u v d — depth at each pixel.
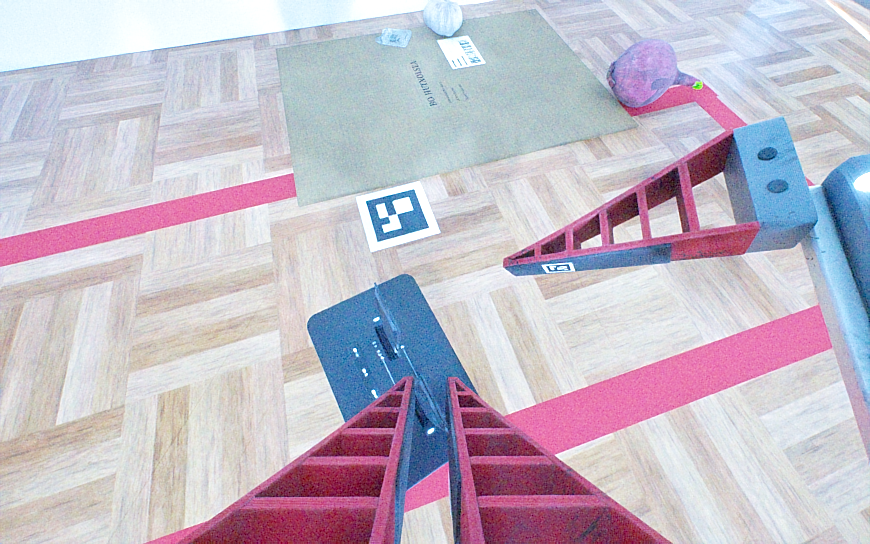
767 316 0.278
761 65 0.457
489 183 0.343
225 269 0.289
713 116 0.402
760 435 0.235
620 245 0.115
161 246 0.299
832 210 0.091
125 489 0.212
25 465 0.217
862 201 0.080
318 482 0.075
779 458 0.228
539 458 0.078
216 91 0.406
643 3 0.535
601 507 0.063
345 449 0.089
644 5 0.532
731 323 0.275
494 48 0.456
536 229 0.316
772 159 0.096
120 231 0.305
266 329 0.264
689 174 0.118
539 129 0.378
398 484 0.070
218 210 0.319
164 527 0.203
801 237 0.096
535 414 0.238
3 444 0.222
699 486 0.219
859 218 0.080
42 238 0.300
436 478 0.218
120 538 0.200
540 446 0.083
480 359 0.256
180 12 0.420
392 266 0.294
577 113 0.393
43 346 0.254
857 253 0.083
